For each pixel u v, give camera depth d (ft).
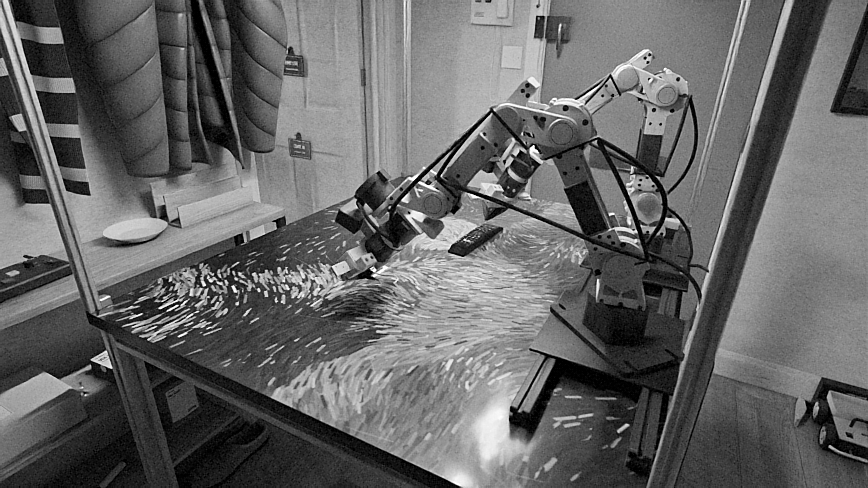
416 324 2.952
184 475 4.882
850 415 5.632
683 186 6.172
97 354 4.176
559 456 2.076
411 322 2.970
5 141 3.300
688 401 1.366
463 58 6.877
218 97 4.272
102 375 3.858
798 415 5.918
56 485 3.968
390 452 2.056
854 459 5.489
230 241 5.189
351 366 2.562
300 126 7.823
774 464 5.374
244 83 4.411
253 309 3.026
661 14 5.623
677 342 2.692
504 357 2.691
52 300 3.058
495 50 6.632
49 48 3.191
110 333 2.878
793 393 6.411
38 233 3.590
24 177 3.326
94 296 2.901
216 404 4.879
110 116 3.534
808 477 5.232
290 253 3.780
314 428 2.249
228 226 4.255
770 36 5.244
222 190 4.620
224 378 2.460
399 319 2.994
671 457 1.456
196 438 4.474
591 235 2.453
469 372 2.560
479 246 4.062
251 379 2.436
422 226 2.738
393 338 2.809
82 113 3.677
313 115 7.635
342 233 4.187
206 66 4.029
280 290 3.254
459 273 3.595
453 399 2.368
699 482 5.111
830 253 5.701
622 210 6.630
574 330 2.724
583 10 5.975
